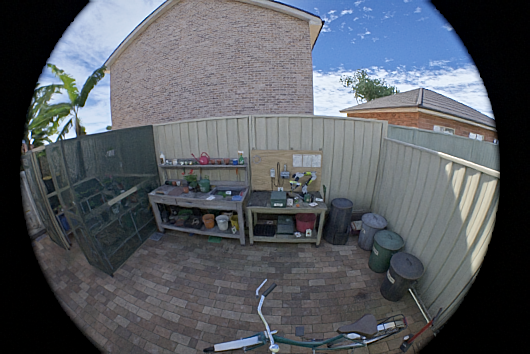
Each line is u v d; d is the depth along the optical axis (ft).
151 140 9.762
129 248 8.026
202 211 11.312
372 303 4.789
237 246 9.189
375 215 8.061
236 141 9.702
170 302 5.267
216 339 4.030
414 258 4.619
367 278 6.095
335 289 5.923
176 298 5.523
